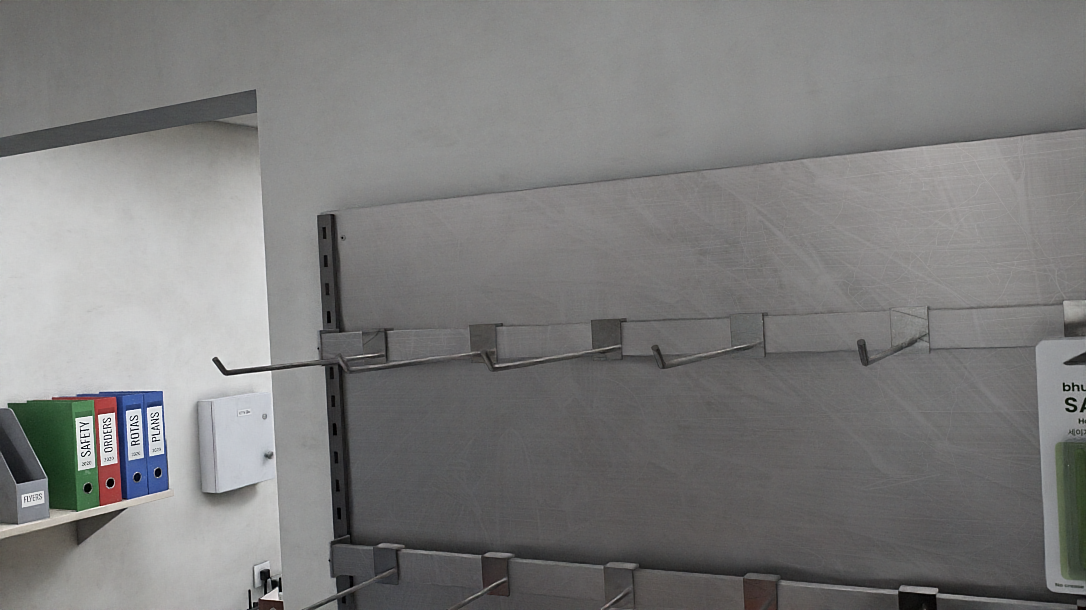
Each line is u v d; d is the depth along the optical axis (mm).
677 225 885
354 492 1059
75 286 3251
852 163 815
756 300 855
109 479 3046
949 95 799
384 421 1039
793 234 838
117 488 3015
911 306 774
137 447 3086
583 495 936
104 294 3349
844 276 820
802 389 839
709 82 889
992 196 768
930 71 805
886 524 811
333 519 1066
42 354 3136
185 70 1182
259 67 1130
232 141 3902
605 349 873
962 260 779
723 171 865
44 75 1298
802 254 836
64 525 3179
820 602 804
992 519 775
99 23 1247
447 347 960
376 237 1036
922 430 796
